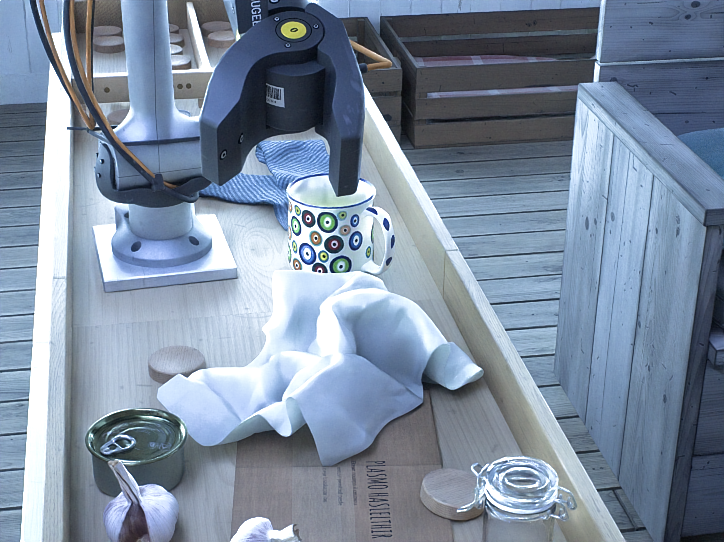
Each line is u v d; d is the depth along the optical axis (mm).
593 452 2512
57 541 936
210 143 925
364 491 1076
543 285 3105
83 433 1153
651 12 2415
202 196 1601
